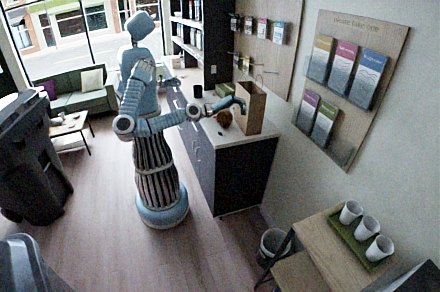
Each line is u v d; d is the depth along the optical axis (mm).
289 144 1273
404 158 568
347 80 719
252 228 1737
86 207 1937
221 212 1720
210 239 1676
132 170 2344
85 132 2709
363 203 778
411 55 467
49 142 1669
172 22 2713
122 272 1452
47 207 1661
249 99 1141
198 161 1866
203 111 869
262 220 1793
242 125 1316
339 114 821
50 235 1670
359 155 769
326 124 887
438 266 457
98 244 1632
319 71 851
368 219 661
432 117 451
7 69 2825
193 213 1885
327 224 747
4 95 2993
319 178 1052
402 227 596
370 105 657
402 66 506
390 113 593
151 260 1538
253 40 1349
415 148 523
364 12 572
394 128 589
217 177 1430
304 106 1018
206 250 1600
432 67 417
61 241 1631
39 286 375
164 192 1512
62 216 1843
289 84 1115
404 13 443
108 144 2754
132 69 895
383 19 515
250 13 1280
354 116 744
